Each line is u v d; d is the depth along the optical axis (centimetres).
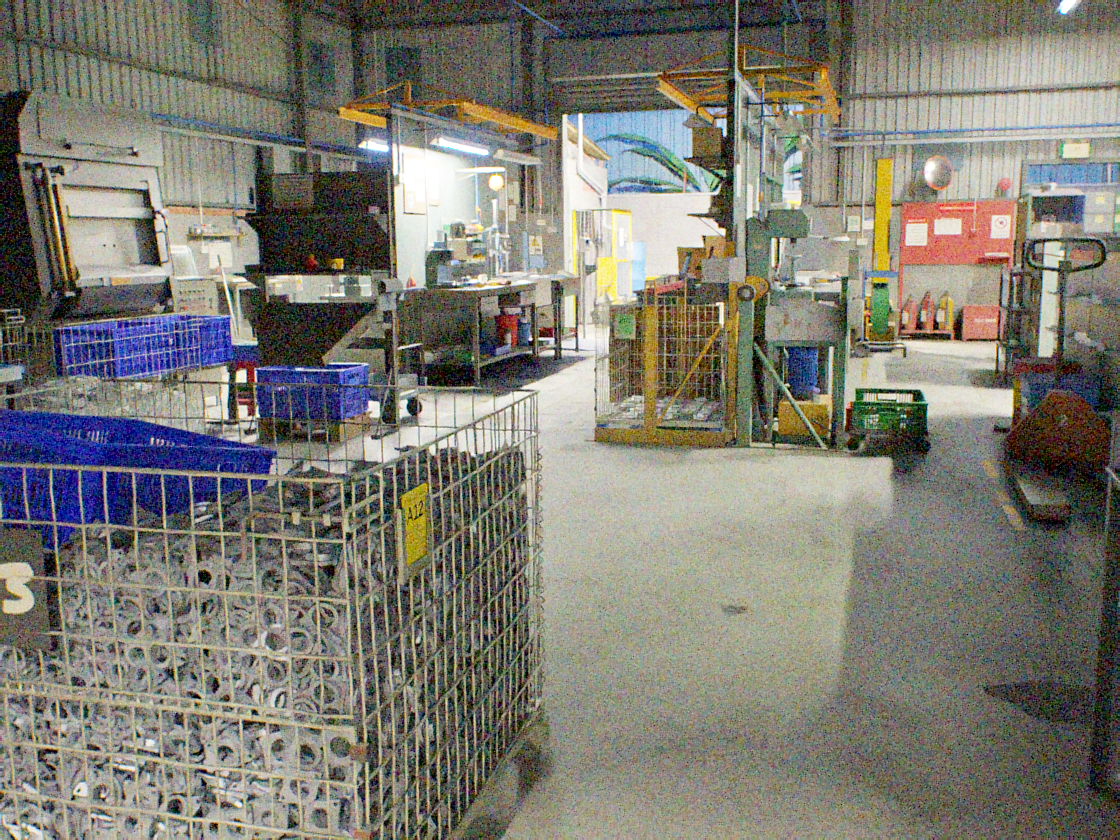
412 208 951.9
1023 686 302.8
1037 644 334.4
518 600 250.7
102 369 686.0
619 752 266.7
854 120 1354.4
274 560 170.6
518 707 252.4
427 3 1483.5
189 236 1140.8
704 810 239.1
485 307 932.7
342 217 688.9
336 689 169.2
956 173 1333.9
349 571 171.8
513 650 248.9
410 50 1497.0
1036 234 1806.2
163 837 183.4
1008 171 1315.5
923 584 393.7
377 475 217.2
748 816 236.4
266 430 704.2
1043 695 296.1
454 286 924.0
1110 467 219.5
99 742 182.0
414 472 215.3
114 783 183.5
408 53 1498.4
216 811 179.2
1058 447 564.5
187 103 1147.1
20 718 186.3
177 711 178.5
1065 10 1274.1
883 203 1192.3
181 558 177.9
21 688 181.0
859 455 630.2
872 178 1361.3
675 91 853.3
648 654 329.9
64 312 664.9
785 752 265.7
